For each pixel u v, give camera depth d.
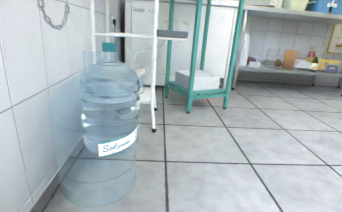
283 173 0.928
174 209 0.701
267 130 1.353
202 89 1.600
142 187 0.789
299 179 0.893
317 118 1.627
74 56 0.954
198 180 0.849
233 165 0.963
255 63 2.243
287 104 1.926
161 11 1.871
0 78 0.500
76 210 0.666
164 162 0.951
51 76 0.754
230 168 0.940
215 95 1.586
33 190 0.664
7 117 0.533
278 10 1.971
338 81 2.827
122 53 2.213
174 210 0.697
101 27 1.369
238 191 0.803
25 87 0.603
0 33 0.491
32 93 0.640
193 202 0.736
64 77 0.862
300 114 1.689
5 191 0.532
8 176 0.543
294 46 2.696
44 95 0.713
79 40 1.003
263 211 0.715
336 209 0.738
